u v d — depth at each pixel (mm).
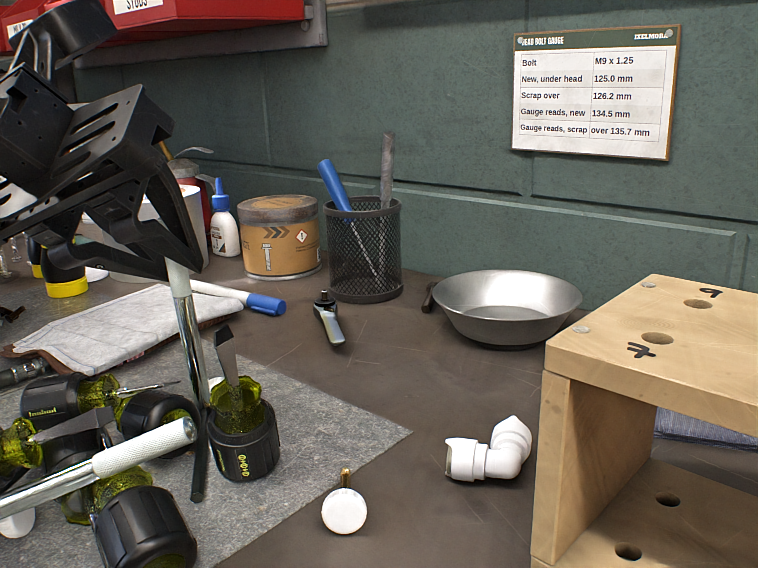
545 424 253
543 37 561
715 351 229
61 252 360
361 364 516
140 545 269
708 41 476
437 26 638
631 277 572
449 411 440
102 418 346
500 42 596
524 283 599
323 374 501
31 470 386
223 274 762
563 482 258
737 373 212
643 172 539
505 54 596
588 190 577
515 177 625
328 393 471
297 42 761
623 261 573
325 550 315
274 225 709
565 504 265
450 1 621
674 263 542
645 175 538
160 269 408
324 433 417
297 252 726
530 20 572
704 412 205
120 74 1096
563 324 578
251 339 573
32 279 774
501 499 348
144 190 342
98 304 674
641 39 506
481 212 664
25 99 316
